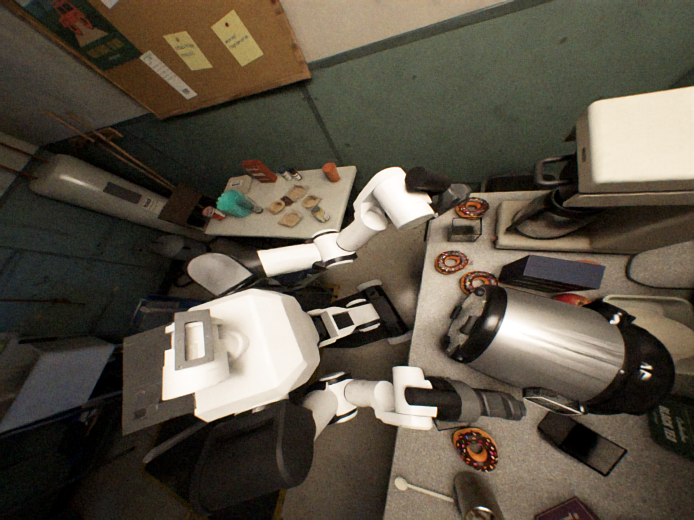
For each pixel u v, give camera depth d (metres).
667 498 0.381
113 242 1.877
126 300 2.025
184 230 2.075
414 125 0.844
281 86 0.760
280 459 0.257
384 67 0.650
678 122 0.262
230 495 0.255
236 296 0.383
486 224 0.639
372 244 1.728
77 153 1.467
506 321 0.344
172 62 0.717
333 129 0.924
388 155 1.038
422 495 0.487
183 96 0.849
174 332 0.230
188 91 0.822
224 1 0.540
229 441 0.310
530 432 0.464
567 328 0.321
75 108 1.026
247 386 0.307
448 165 1.048
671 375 0.272
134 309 2.094
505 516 0.436
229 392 0.306
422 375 0.401
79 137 1.241
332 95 0.766
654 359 0.283
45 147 1.446
